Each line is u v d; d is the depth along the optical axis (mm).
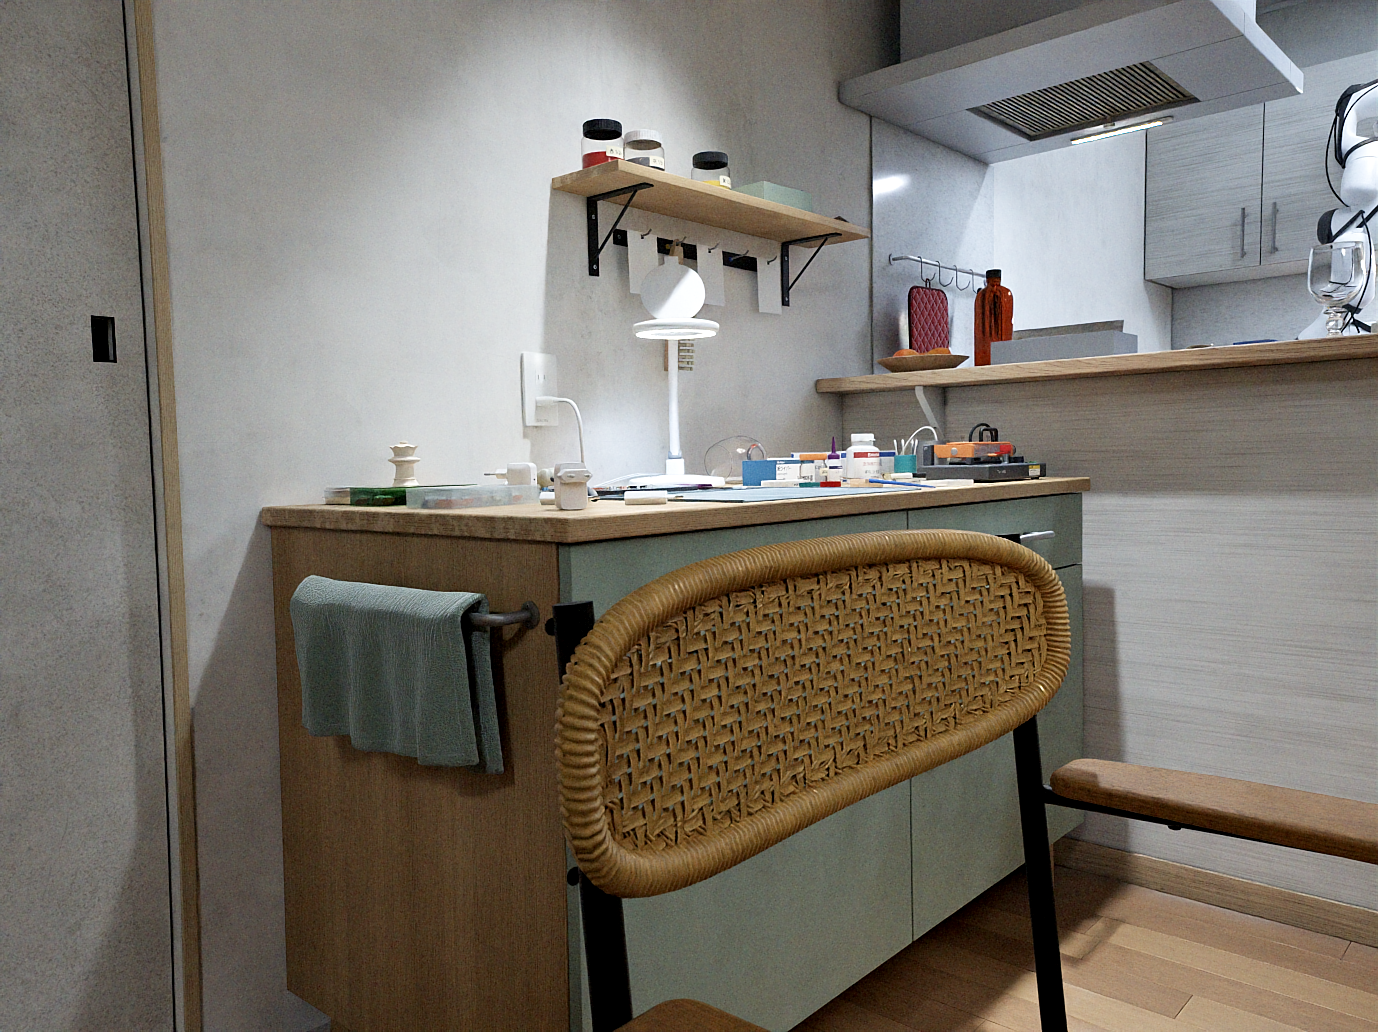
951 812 1593
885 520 1435
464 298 1619
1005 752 1730
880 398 2334
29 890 1218
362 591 1142
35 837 1220
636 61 1888
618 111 1857
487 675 1038
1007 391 2138
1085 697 2068
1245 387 1852
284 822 1407
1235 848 1906
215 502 1341
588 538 1006
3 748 1194
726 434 2100
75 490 1241
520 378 1704
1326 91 3467
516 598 1059
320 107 1438
